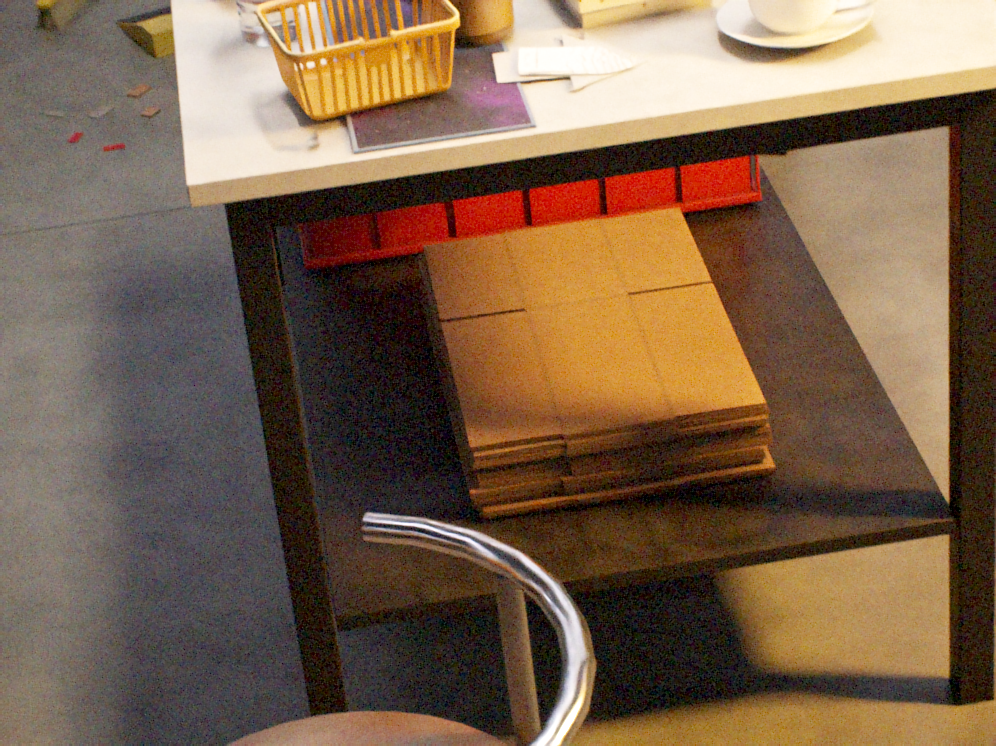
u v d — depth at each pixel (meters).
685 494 2.686
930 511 2.614
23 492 3.287
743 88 2.311
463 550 1.858
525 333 2.831
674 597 2.946
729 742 2.710
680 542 2.610
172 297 3.713
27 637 3.006
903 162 3.855
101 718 2.856
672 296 2.871
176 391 3.474
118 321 3.665
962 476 2.570
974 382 2.513
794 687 2.780
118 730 2.833
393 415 2.885
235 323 3.625
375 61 2.301
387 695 2.839
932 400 3.261
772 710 2.749
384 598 2.576
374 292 3.144
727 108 2.287
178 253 3.833
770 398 2.836
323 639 2.565
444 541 1.865
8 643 2.999
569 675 1.702
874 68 2.320
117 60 4.510
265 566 3.085
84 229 3.936
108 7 4.736
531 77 2.368
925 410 3.242
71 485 3.290
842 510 2.631
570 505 2.686
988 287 2.458
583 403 2.689
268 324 2.370
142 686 2.900
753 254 3.132
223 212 3.939
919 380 3.306
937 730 2.693
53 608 3.053
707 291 2.873
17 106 4.376
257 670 2.904
